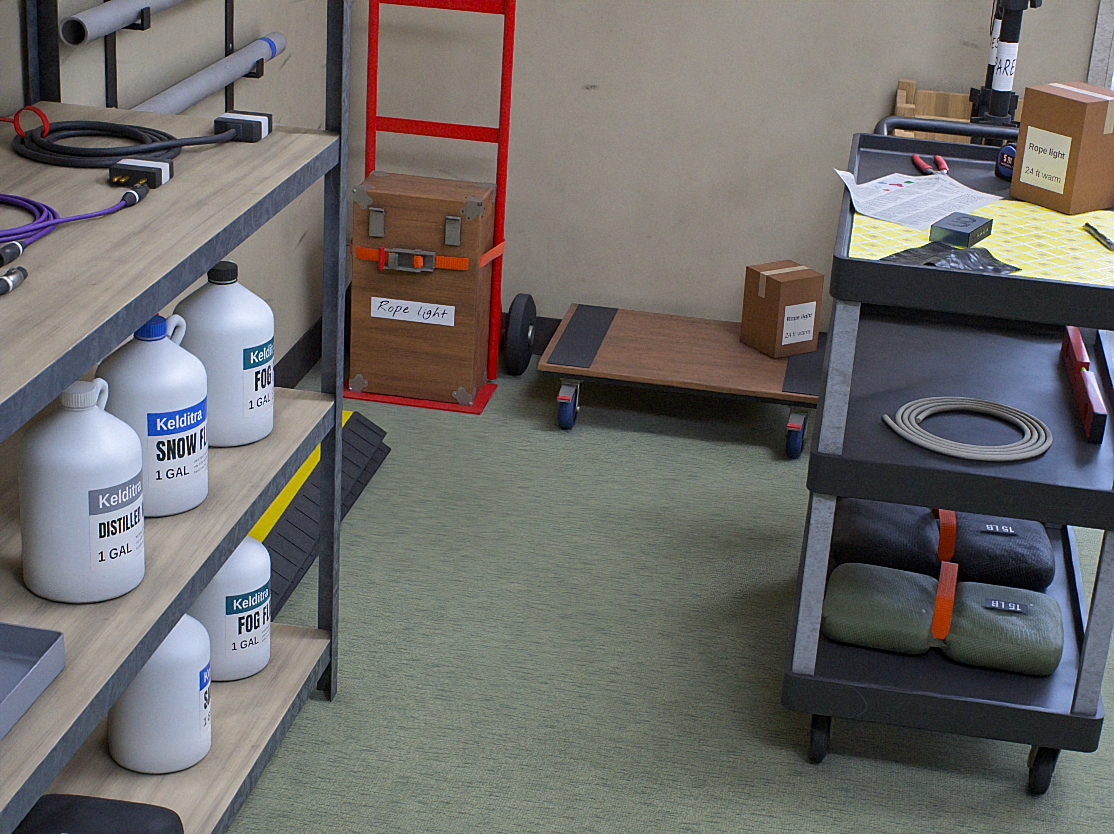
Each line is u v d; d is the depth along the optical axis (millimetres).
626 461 4269
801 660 3005
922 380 3278
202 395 2580
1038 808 3056
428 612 3549
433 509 3972
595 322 4637
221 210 2464
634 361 4404
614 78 4590
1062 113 3125
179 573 2444
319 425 2952
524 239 4778
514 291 4832
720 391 4295
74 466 2279
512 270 4813
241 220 2458
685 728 3220
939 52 4429
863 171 3350
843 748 3191
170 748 2764
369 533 3847
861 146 3494
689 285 4743
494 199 4473
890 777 3116
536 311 4841
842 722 3270
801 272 4478
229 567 2971
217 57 3771
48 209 2406
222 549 2548
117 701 2748
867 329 3514
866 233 2980
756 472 4256
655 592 3681
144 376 2524
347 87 2862
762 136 4575
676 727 3222
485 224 4407
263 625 3043
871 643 3138
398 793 2987
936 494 2850
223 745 2864
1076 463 2972
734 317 4752
